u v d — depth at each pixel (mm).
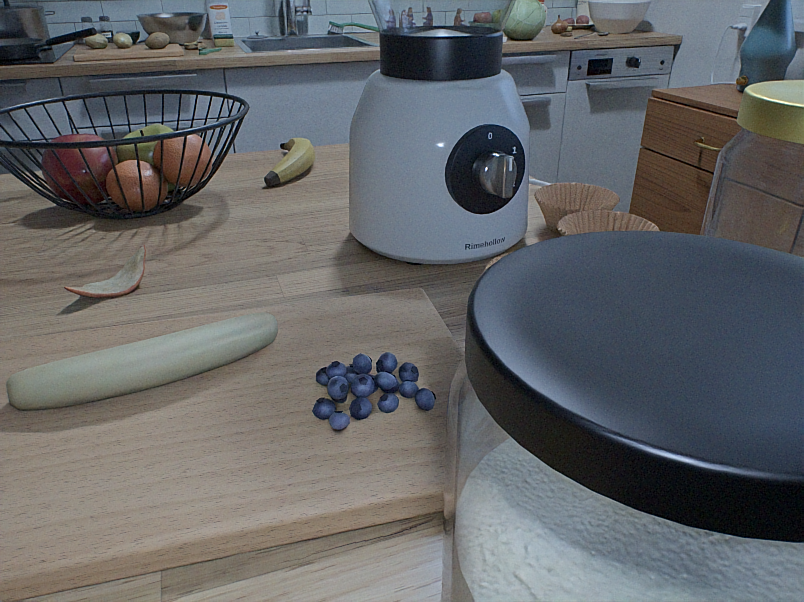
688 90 1849
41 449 310
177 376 349
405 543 280
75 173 628
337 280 516
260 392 350
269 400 344
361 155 521
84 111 1805
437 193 498
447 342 395
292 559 272
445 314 464
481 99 486
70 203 659
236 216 652
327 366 345
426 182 495
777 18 1693
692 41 2261
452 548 277
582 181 2472
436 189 497
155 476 293
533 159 2356
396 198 509
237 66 1859
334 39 2381
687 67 2302
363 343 395
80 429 323
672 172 1824
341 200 694
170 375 345
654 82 2337
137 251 522
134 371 335
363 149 516
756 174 1550
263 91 1938
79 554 254
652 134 1878
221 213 660
